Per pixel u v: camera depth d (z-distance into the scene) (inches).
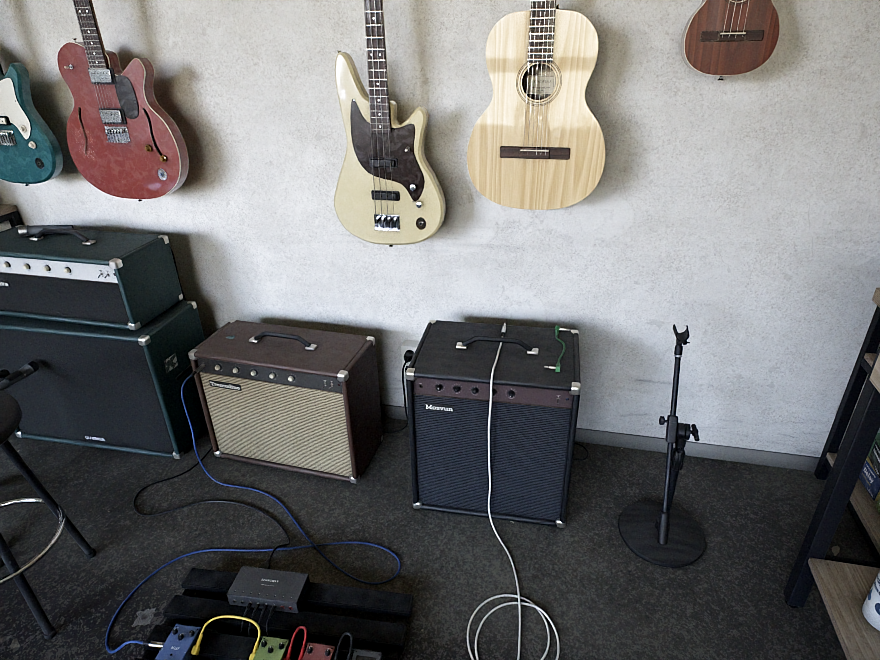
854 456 50.68
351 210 68.64
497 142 60.49
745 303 69.91
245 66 69.97
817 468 76.97
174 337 78.29
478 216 72.24
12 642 58.62
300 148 73.27
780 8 55.91
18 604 62.45
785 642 57.15
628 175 66.05
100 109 69.52
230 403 76.91
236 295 86.21
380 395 89.00
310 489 76.93
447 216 73.14
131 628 59.69
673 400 62.01
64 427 84.33
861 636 49.42
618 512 72.41
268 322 87.23
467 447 67.03
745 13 51.07
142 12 69.71
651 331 74.26
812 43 56.63
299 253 80.44
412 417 65.96
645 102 62.21
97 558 67.62
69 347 76.55
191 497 76.03
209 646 55.94
